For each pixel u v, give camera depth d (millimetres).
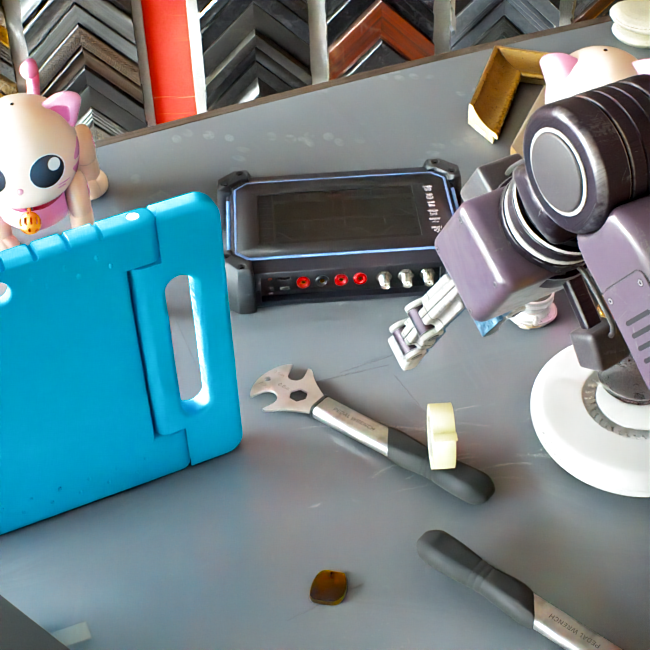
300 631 961
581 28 1706
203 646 953
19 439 987
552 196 629
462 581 969
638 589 978
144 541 1035
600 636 927
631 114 602
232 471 1094
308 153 1477
